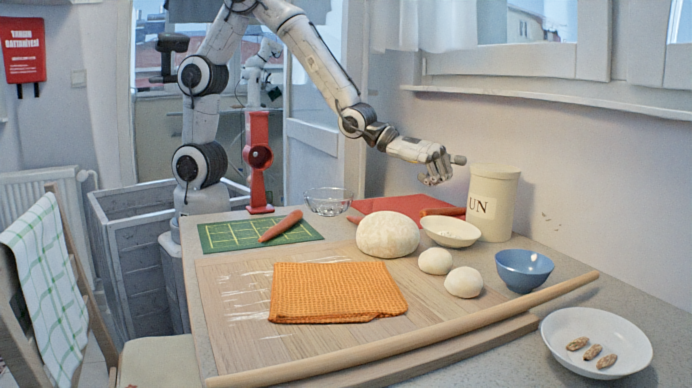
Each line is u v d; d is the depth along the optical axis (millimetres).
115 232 1064
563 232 773
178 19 2720
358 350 399
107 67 1561
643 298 549
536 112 807
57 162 1564
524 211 873
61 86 1484
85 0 1417
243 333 451
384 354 407
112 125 1645
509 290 604
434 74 1145
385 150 928
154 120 3288
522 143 857
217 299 523
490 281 636
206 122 1006
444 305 528
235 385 344
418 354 423
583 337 435
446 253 622
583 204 719
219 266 624
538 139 812
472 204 818
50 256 562
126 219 1086
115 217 1459
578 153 719
